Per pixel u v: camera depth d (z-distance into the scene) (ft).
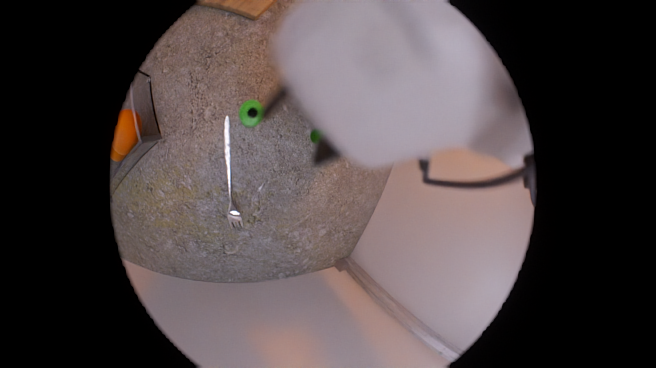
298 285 1.026
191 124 0.342
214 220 0.542
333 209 1.064
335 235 1.229
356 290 1.181
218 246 0.588
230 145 0.488
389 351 0.429
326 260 1.331
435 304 0.628
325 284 1.158
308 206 0.898
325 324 0.693
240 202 0.611
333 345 0.509
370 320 0.790
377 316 0.843
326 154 0.206
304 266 1.142
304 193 0.840
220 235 0.583
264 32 0.333
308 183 0.830
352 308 0.919
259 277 0.861
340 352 0.452
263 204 0.698
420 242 1.011
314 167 0.814
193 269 0.490
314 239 1.067
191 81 0.259
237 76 0.385
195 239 0.483
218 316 0.395
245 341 0.340
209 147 0.433
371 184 1.278
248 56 0.364
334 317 0.781
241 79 0.402
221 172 0.506
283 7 0.281
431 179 0.238
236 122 0.473
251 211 0.666
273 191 0.709
